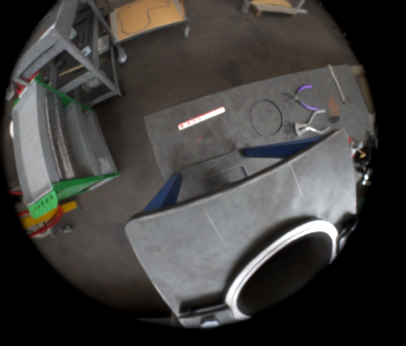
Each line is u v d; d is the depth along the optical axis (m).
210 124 0.412
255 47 1.405
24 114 0.564
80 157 0.926
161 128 0.410
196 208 0.098
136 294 1.038
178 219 0.097
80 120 0.920
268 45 1.415
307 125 0.402
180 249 0.094
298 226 0.086
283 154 0.212
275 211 0.097
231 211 0.098
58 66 0.832
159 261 0.092
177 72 1.355
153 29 1.115
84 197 1.196
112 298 1.008
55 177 0.494
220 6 1.502
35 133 0.543
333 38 1.510
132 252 1.128
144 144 1.266
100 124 1.291
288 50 1.414
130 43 1.413
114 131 1.281
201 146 0.404
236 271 0.087
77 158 0.925
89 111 1.172
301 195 0.098
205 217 0.097
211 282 0.089
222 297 0.085
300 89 0.419
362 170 0.339
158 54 1.385
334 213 0.094
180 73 1.353
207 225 0.097
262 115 0.415
